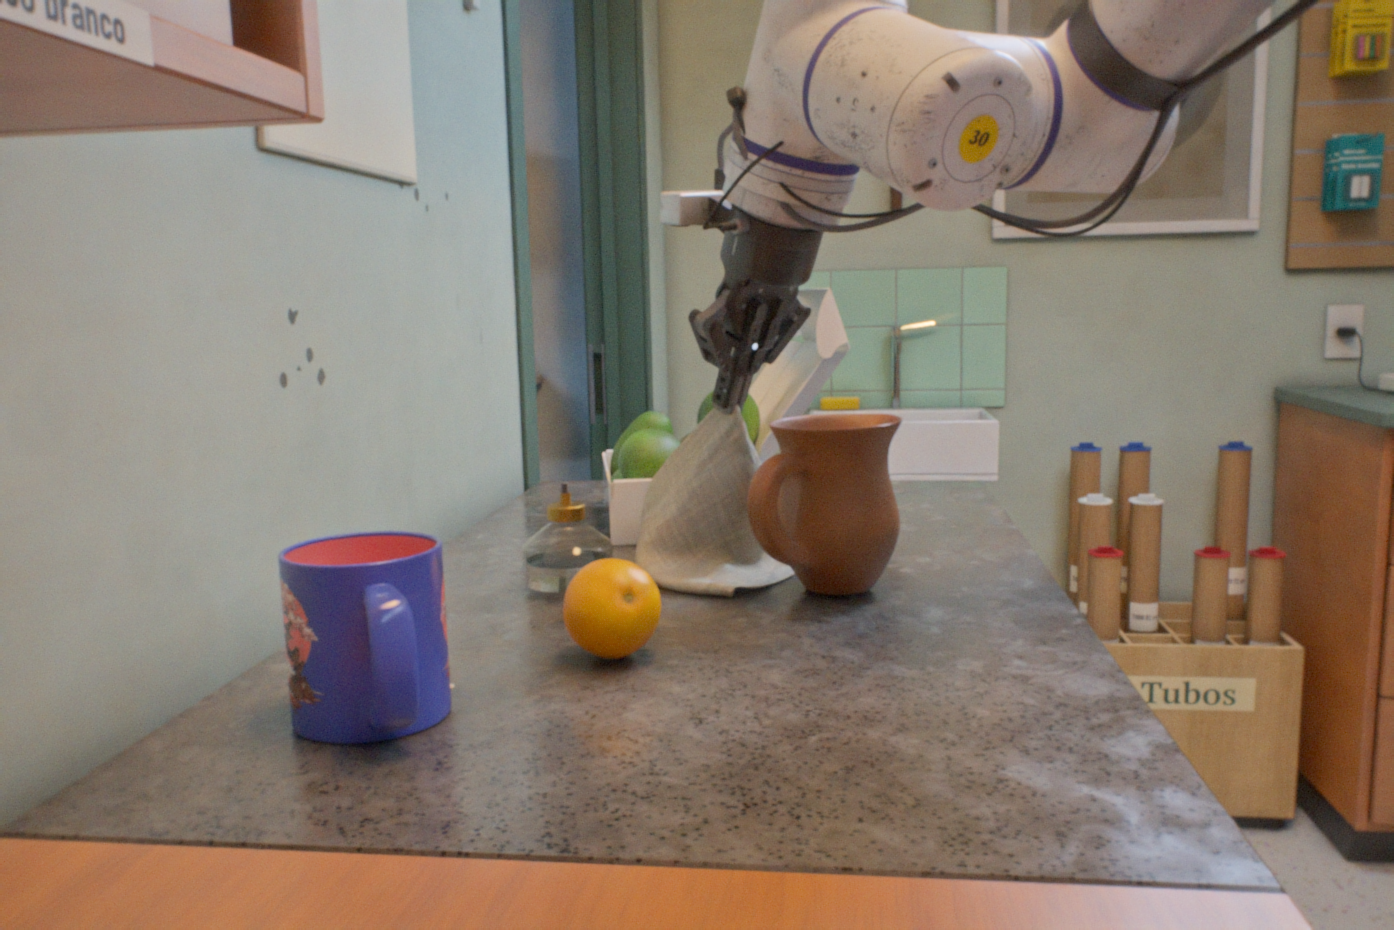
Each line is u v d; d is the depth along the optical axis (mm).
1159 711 2353
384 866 488
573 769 583
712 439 964
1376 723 2163
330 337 928
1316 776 2360
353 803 549
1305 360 2548
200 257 740
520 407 1477
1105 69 719
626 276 2384
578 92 2344
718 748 605
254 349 808
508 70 1409
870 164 731
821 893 458
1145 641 2444
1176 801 531
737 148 840
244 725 654
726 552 978
